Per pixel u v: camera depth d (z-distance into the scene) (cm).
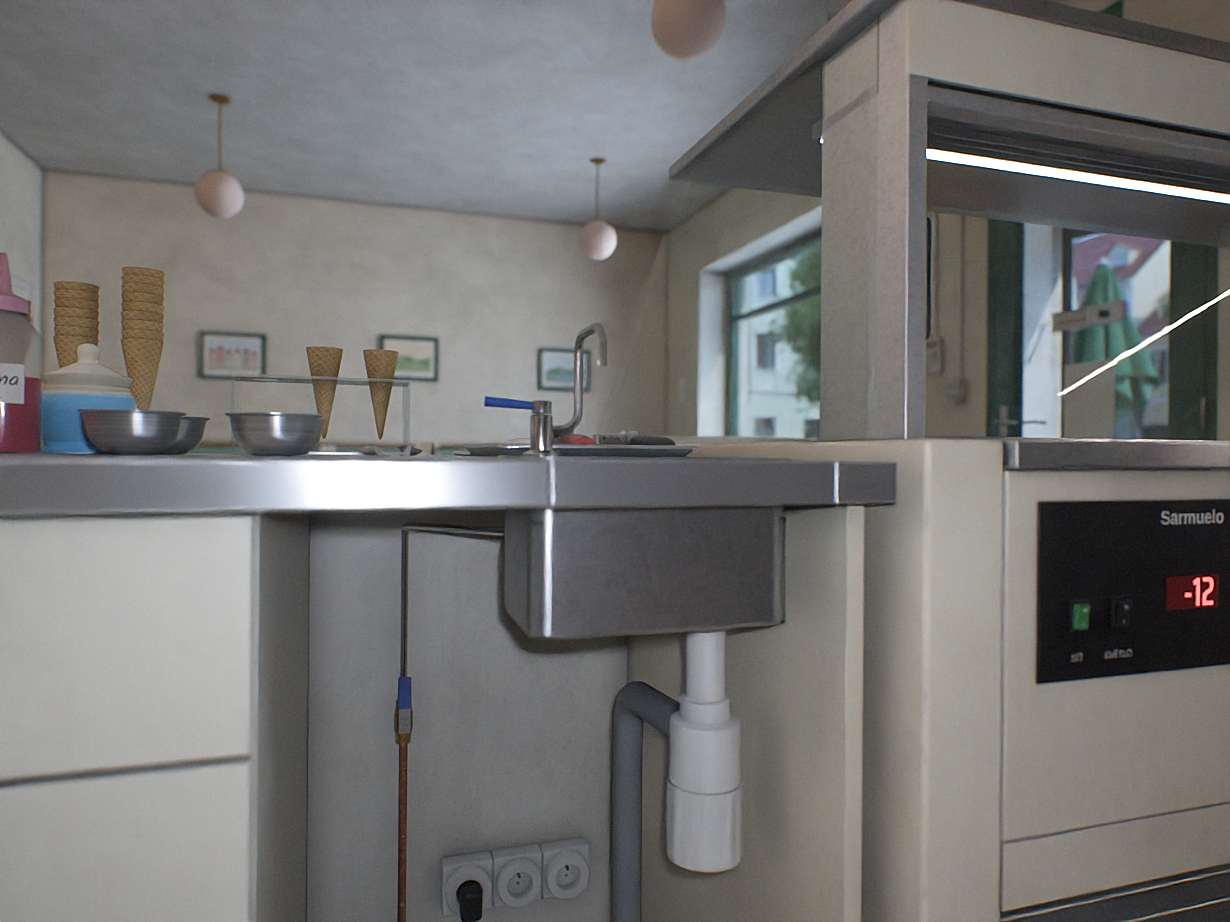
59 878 49.8
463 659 118.5
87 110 461.3
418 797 116.5
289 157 532.7
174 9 354.7
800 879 76.8
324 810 112.5
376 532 114.6
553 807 122.8
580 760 124.2
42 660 49.5
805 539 76.4
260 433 75.2
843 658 70.3
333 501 52.4
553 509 64.3
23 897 49.2
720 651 78.4
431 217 641.2
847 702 69.9
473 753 119.0
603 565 65.7
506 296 660.2
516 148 513.6
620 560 66.1
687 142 501.5
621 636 126.2
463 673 118.5
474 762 119.1
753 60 396.4
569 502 57.4
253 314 600.5
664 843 110.7
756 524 70.0
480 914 111.9
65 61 403.1
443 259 644.2
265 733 60.3
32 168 541.4
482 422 654.2
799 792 77.1
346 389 621.3
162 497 49.3
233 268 596.2
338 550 113.0
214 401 592.4
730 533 69.2
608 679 125.6
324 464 52.3
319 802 112.3
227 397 595.1
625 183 578.6
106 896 50.6
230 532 52.8
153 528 51.4
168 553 51.7
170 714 51.7
